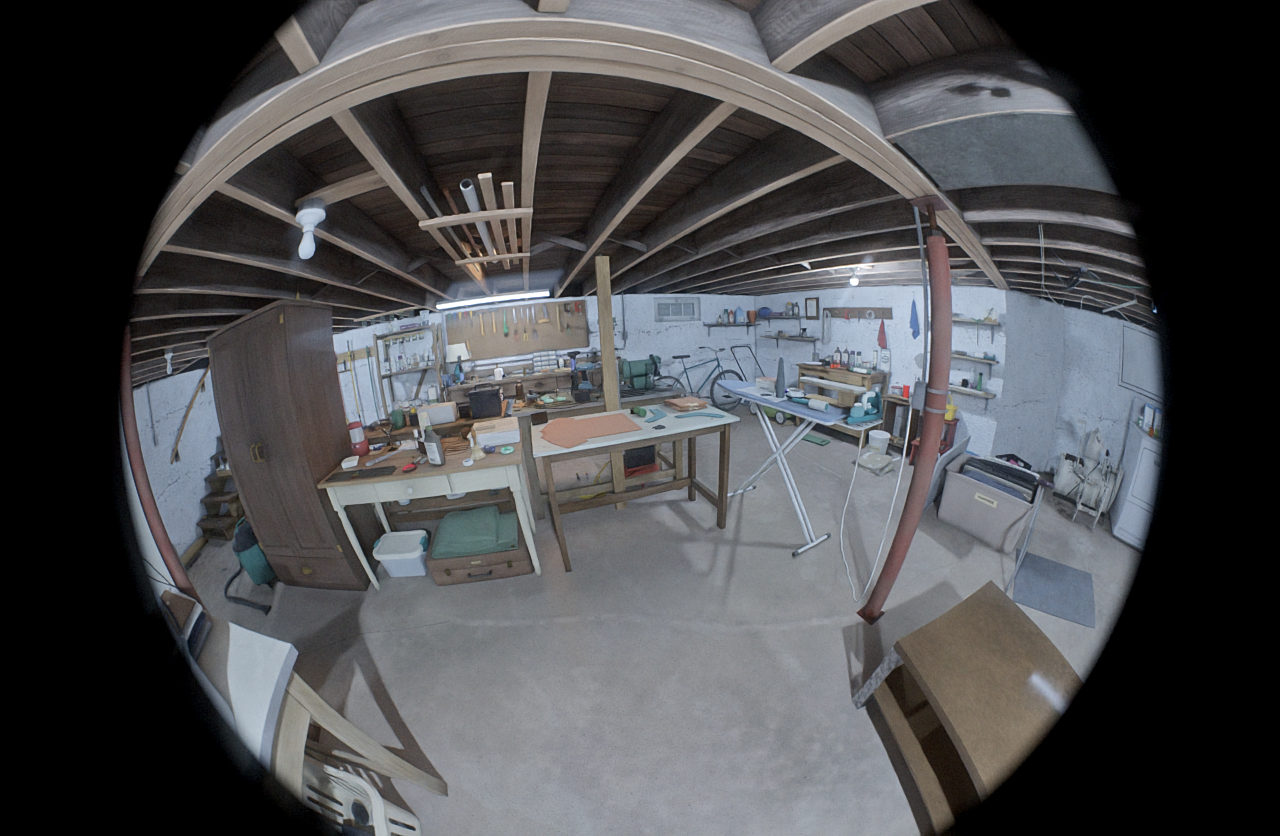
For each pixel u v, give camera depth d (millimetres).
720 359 5180
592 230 1668
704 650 1136
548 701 880
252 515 863
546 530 2146
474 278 2101
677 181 1262
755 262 2675
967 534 1324
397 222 1133
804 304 4149
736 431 4005
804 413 1513
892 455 2758
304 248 488
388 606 1221
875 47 244
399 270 1406
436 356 3388
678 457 2587
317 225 572
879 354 3119
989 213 570
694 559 1783
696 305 4900
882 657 832
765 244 1980
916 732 347
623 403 2336
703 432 1842
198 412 1007
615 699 911
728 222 1724
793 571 1549
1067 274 517
